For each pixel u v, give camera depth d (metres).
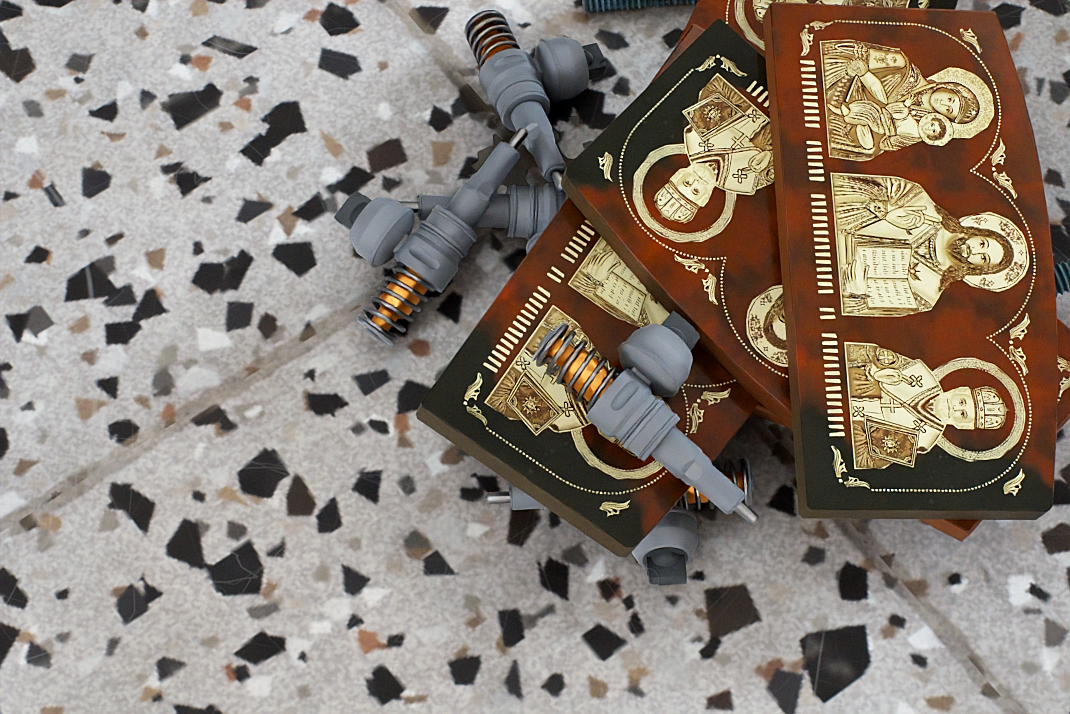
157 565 0.488
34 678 0.477
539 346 0.470
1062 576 0.489
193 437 0.501
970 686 0.479
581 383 0.467
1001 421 0.476
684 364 0.469
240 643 0.481
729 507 0.465
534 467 0.467
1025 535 0.493
